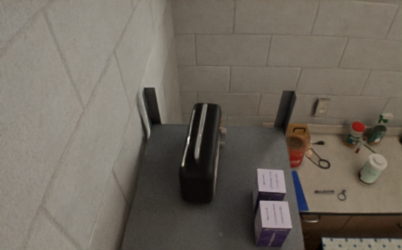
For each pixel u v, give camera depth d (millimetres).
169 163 853
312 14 1364
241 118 1930
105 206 638
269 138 911
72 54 473
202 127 696
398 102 1728
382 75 1591
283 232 613
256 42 1498
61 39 436
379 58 1510
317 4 1326
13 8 319
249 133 927
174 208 754
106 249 648
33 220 381
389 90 1665
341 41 1458
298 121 1915
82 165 522
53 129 425
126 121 765
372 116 1834
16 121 340
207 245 686
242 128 943
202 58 1592
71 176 483
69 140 480
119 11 686
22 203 353
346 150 1835
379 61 1524
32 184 375
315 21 1390
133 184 851
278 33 1452
